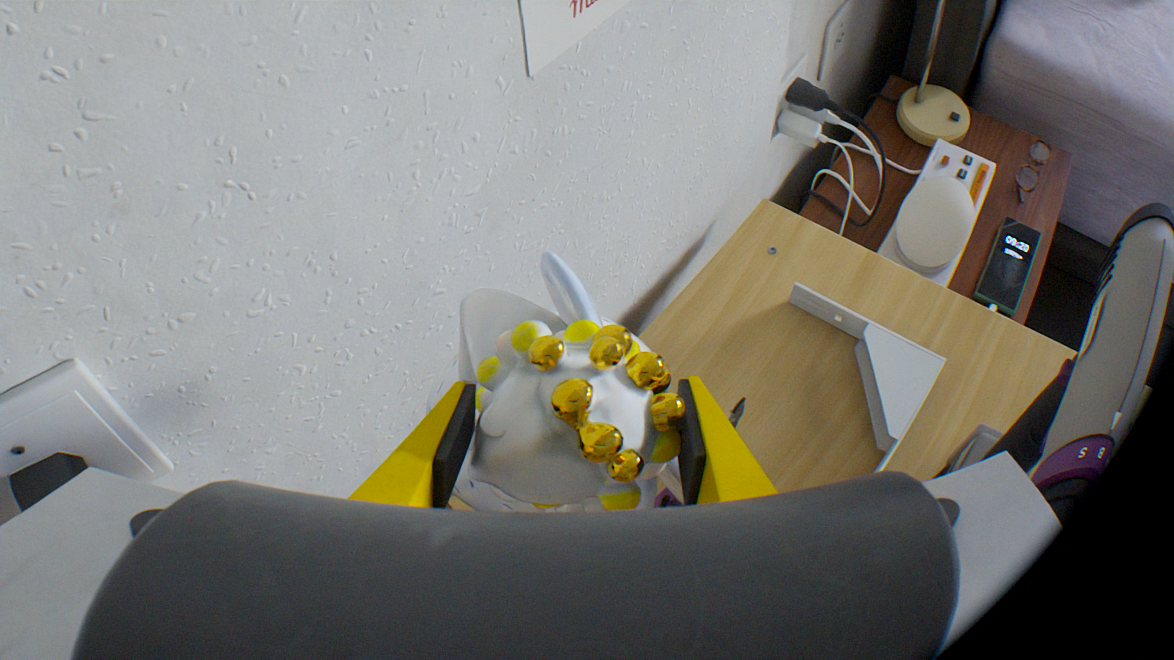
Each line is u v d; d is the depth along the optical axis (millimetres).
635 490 101
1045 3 883
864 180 804
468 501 198
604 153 387
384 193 290
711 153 491
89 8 196
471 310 169
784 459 340
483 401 138
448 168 309
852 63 949
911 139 834
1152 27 707
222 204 244
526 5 305
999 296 558
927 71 832
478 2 288
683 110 435
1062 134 750
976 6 810
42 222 204
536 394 113
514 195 346
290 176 258
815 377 385
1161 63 630
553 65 331
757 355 418
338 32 251
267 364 282
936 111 834
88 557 50
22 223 200
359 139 272
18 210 198
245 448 292
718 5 422
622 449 101
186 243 239
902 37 1210
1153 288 118
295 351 289
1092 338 142
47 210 204
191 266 243
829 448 333
